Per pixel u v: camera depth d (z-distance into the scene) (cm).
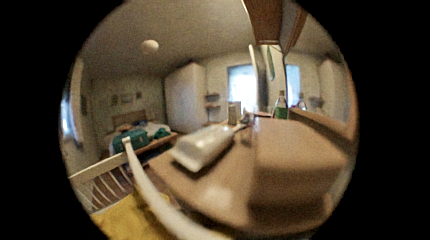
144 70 209.3
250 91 584.8
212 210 7.8
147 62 167.7
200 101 236.3
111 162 17.6
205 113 263.2
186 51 169.6
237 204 8.3
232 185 12.0
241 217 6.1
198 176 14.7
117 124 185.0
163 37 92.8
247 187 11.0
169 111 298.5
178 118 275.6
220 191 11.1
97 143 102.8
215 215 7.0
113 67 96.2
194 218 10.8
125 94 196.4
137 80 225.1
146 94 273.8
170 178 13.7
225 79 215.7
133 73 194.0
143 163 105.2
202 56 209.0
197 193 10.9
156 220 10.5
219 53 192.3
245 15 46.4
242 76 422.3
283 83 42.7
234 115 48.2
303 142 6.5
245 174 14.0
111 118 161.8
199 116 239.8
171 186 11.9
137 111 249.2
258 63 154.4
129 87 204.4
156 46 83.7
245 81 535.1
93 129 91.2
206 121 272.3
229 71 353.8
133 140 88.2
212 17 60.9
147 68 204.1
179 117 272.4
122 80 171.3
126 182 70.5
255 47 137.4
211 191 11.2
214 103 256.8
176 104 265.2
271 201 5.7
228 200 9.3
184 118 258.3
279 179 5.1
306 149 5.1
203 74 231.7
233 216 6.5
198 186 12.3
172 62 217.7
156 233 7.7
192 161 15.6
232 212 7.2
